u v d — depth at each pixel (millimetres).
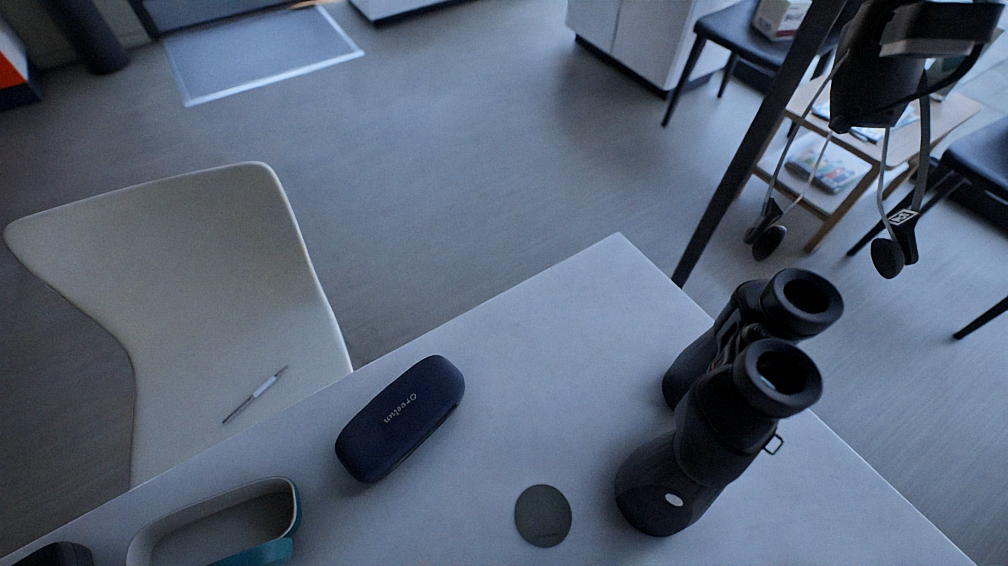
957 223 1766
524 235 1731
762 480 503
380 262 1654
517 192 1872
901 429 1291
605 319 627
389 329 1488
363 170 1955
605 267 681
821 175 1655
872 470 509
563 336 611
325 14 2818
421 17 2800
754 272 1625
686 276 1123
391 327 1492
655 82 2174
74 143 2067
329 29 2702
